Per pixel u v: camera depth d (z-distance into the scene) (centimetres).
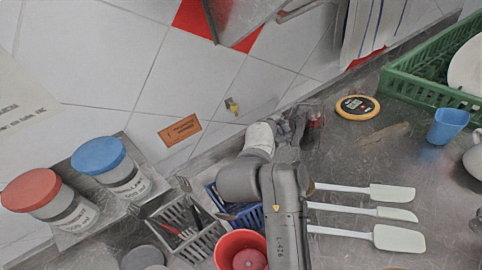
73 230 58.0
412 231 59.4
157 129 65.7
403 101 86.6
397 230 60.1
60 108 50.2
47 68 45.4
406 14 77.2
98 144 54.9
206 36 57.2
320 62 83.0
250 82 72.5
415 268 56.1
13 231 62.0
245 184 46.5
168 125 66.8
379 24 74.0
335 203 68.3
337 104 88.8
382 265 57.4
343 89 95.3
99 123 56.6
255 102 78.6
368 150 77.0
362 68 93.6
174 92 61.7
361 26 70.1
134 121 60.8
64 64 46.3
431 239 59.1
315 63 82.1
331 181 72.5
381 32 75.9
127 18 47.1
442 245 58.0
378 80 95.3
